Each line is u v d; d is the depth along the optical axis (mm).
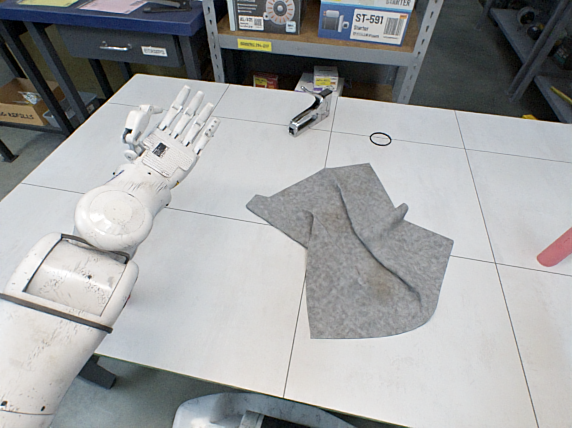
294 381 461
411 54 1005
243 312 528
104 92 1831
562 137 856
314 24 1145
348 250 605
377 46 1027
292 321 519
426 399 448
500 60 2867
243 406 810
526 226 654
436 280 565
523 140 845
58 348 272
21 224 642
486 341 501
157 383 1130
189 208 675
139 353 483
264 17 1051
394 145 824
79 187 712
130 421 1054
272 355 484
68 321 280
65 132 1605
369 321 516
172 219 655
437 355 486
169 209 672
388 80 1530
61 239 313
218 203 685
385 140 837
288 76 1588
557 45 2443
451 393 453
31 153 1945
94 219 316
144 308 530
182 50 1106
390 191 715
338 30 1037
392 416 434
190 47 1092
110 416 1062
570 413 438
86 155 784
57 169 750
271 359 480
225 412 777
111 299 302
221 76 1196
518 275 579
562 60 2317
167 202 418
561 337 506
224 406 780
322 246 591
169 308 531
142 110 425
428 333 508
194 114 486
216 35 1082
